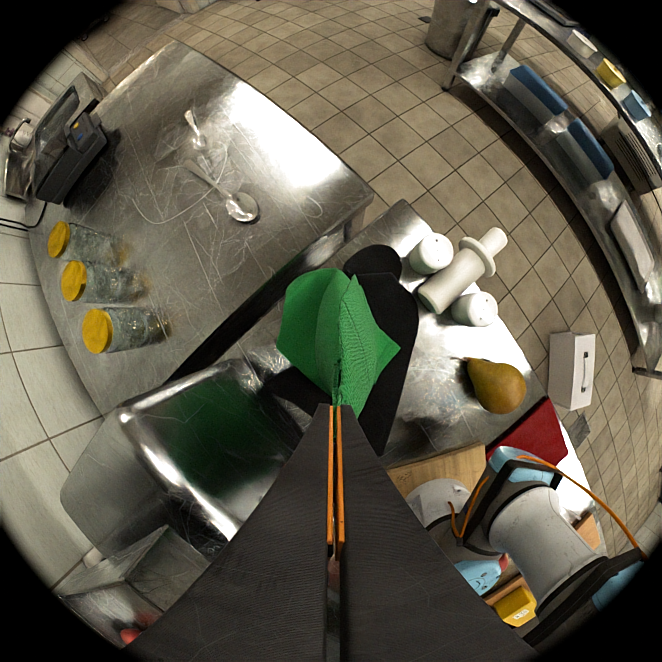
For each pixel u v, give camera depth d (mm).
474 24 650
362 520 59
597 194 1039
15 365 324
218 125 446
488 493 270
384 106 1255
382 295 441
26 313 413
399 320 449
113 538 168
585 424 1283
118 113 450
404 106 1252
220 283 457
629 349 1257
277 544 51
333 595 175
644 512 1289
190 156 450
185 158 451
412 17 1205
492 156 1249
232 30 1245
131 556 85
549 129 1034
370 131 1265
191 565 98
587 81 1158
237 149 448
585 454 1292
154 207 456
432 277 418
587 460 1293
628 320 1251
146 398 196
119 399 472
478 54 1209
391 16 1211
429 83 1239
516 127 1051
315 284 434
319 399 448
